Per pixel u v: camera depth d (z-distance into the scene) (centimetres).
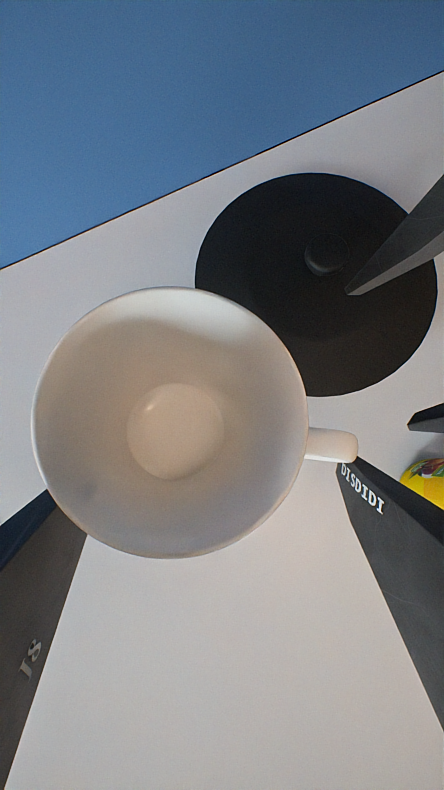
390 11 29.6
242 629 30.1
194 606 30.5
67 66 23.2
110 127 28.1
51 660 30.2
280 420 9.5
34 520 7.7
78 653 30.2
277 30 27.0
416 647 7.9
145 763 28.7
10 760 6.9
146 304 9.3
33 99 24.0
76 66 23.4
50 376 8.6
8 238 33.4
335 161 37.2
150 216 36.9
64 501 8.1
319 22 27.8
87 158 29.6
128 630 30.4
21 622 7.0
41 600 7.7
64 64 23.0
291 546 31.1
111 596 30.9
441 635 7.1
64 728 29.3
